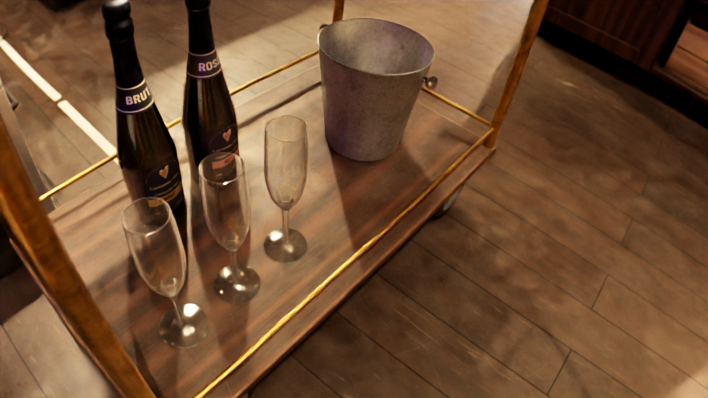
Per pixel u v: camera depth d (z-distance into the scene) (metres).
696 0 1.588
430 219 1.026
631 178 1.217
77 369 0.705
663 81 1.536
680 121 1.490
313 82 1.000
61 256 0.230
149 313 0.596
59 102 1.171
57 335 0.739
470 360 0.806
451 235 1.001
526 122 1.328
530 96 1.433
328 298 0.646
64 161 1.022
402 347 0.812
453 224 1.023
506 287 0.923
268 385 0.738
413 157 0.867
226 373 0.508
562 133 1.316
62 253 0.231
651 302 0.930
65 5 1.561
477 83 1.441
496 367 0.801
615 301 0.924
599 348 0.843
